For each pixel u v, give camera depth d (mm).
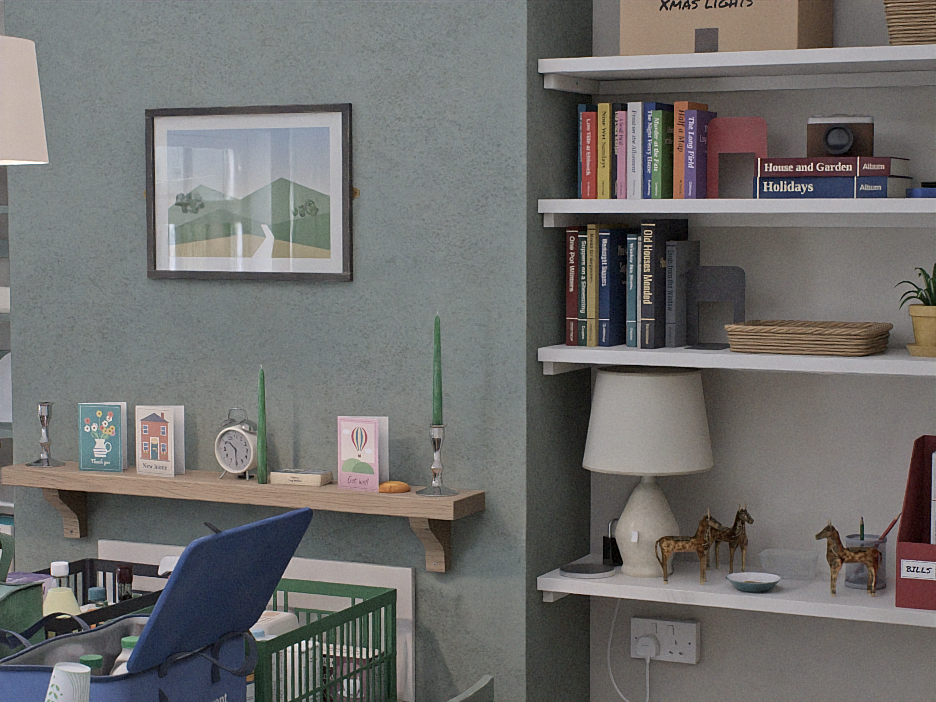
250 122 3996
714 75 3844
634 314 3812
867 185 3524
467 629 3864
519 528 3797
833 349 3583
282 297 4000
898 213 3750
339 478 3851
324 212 3934
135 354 4175
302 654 3721
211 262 4064
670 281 3805
